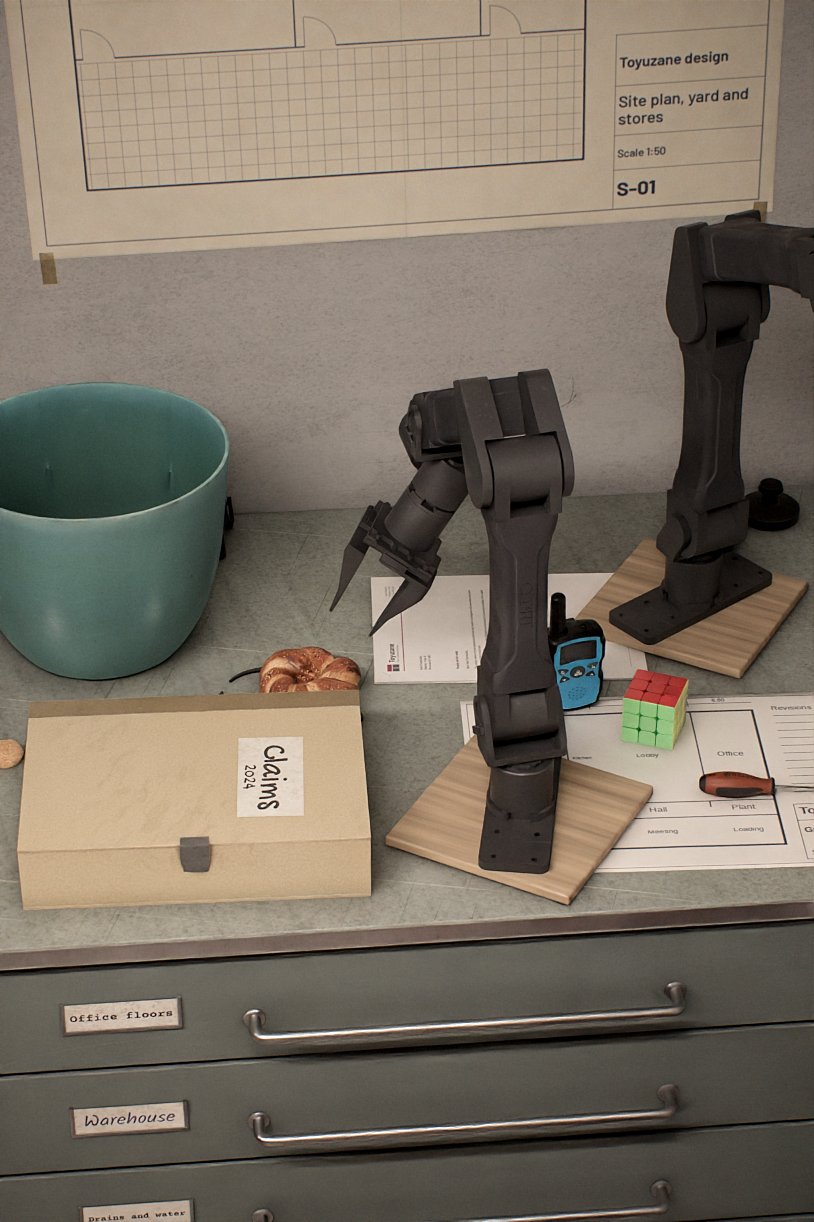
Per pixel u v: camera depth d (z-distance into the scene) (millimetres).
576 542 3234
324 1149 2839
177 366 3195
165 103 3008
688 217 3150
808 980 2772
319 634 3076
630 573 3150
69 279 3121
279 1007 2725
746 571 3135
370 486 3311
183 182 3063
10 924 2665
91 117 3011
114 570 2864
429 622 3090
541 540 2615
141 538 2850
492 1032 2771
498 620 2668
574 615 3101
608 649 3046
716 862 2740
